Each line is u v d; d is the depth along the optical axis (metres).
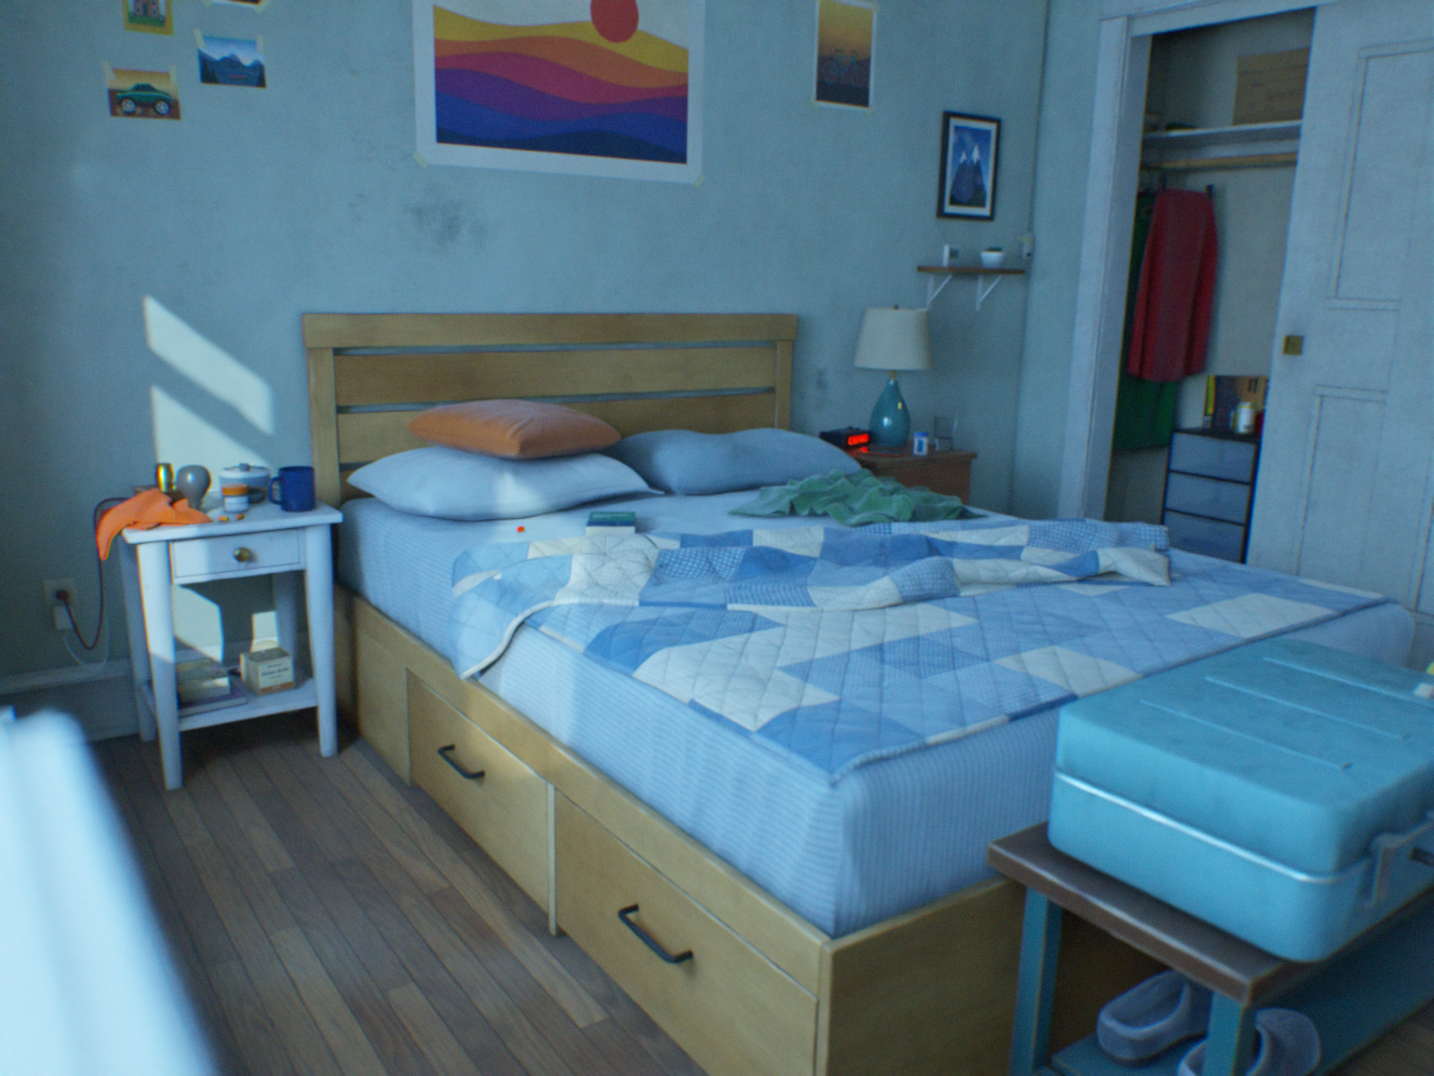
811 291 3.837
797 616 2.000
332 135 2.878
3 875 0.175
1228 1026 1.256
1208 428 4.394
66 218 2.587
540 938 2.038
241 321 2.844
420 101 2.983
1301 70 3.900
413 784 2.621
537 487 2.759
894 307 3.835
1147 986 1.573
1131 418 4.545
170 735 2.548
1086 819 1.382
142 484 2.789
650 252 3.461
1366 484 3.525
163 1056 0.137
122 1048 0.139
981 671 1.740
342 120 2.884
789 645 1.842
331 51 2.836
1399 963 1.743
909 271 4.068
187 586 2.896
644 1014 1.835
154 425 2.778
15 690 2.703
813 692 1.636
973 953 1.542
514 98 3.124
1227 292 4.554
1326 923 1.185
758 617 1.989
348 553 2.890
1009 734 1.568
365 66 2.889
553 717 2.011
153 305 2.724
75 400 2.670
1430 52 3.240
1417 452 3.351
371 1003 1.844
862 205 3.888
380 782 2.640
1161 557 2.313
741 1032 1.567
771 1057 1.512
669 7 3.332
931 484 3.733
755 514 2.839
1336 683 1.521
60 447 2.672
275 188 2.827
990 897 1.539
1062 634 1.933
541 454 2.784
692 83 3.426
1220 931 1.265
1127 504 5.047
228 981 1.890
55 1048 0.137
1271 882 1.200
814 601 2.067
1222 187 4.521
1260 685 1.507
